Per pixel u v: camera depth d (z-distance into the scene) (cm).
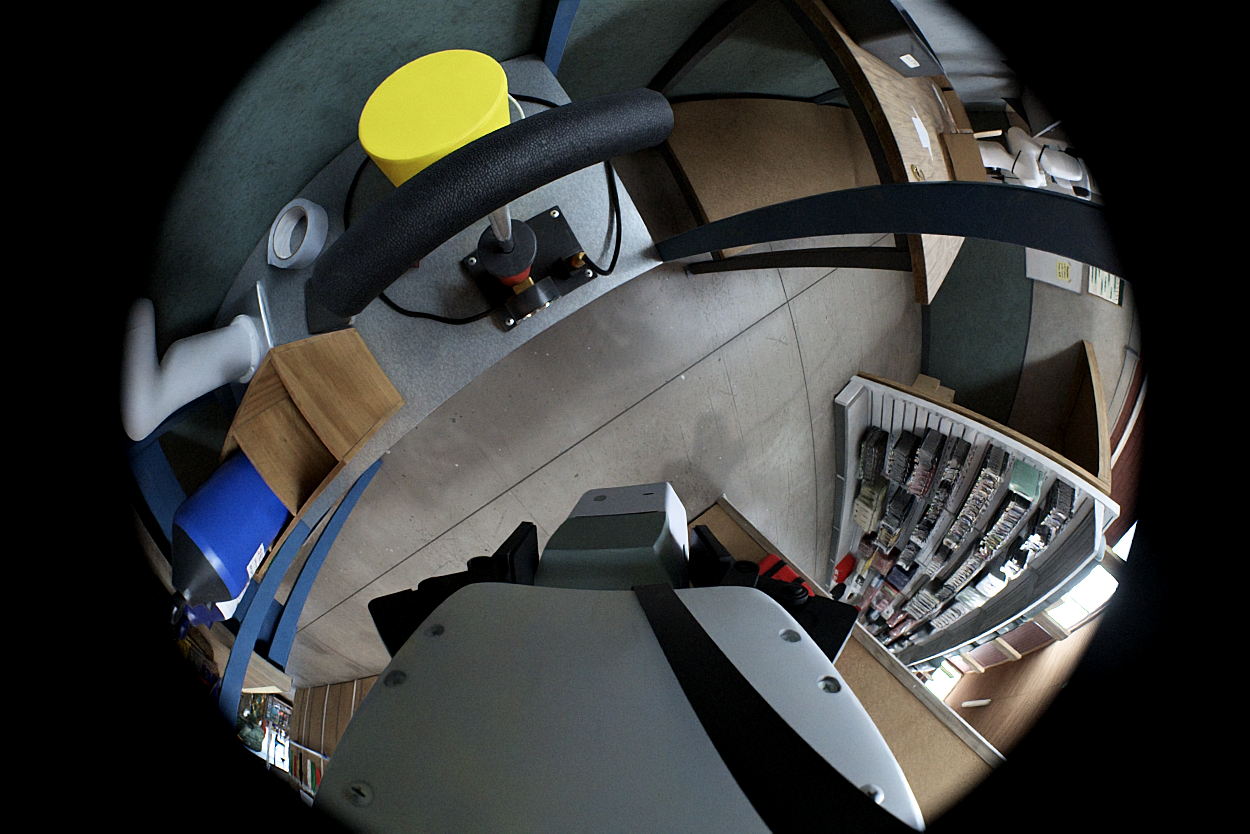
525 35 17.8
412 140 13.0
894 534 161.7
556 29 16.9
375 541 90.2
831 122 76.5
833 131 78.7
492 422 96.6
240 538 8.5
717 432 135.1
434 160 15.5
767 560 100.7
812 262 55.0
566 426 107.3
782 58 37.0
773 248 113.5
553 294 31.4
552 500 115.6
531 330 41.5
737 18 18.0
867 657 54.3
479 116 14.4
